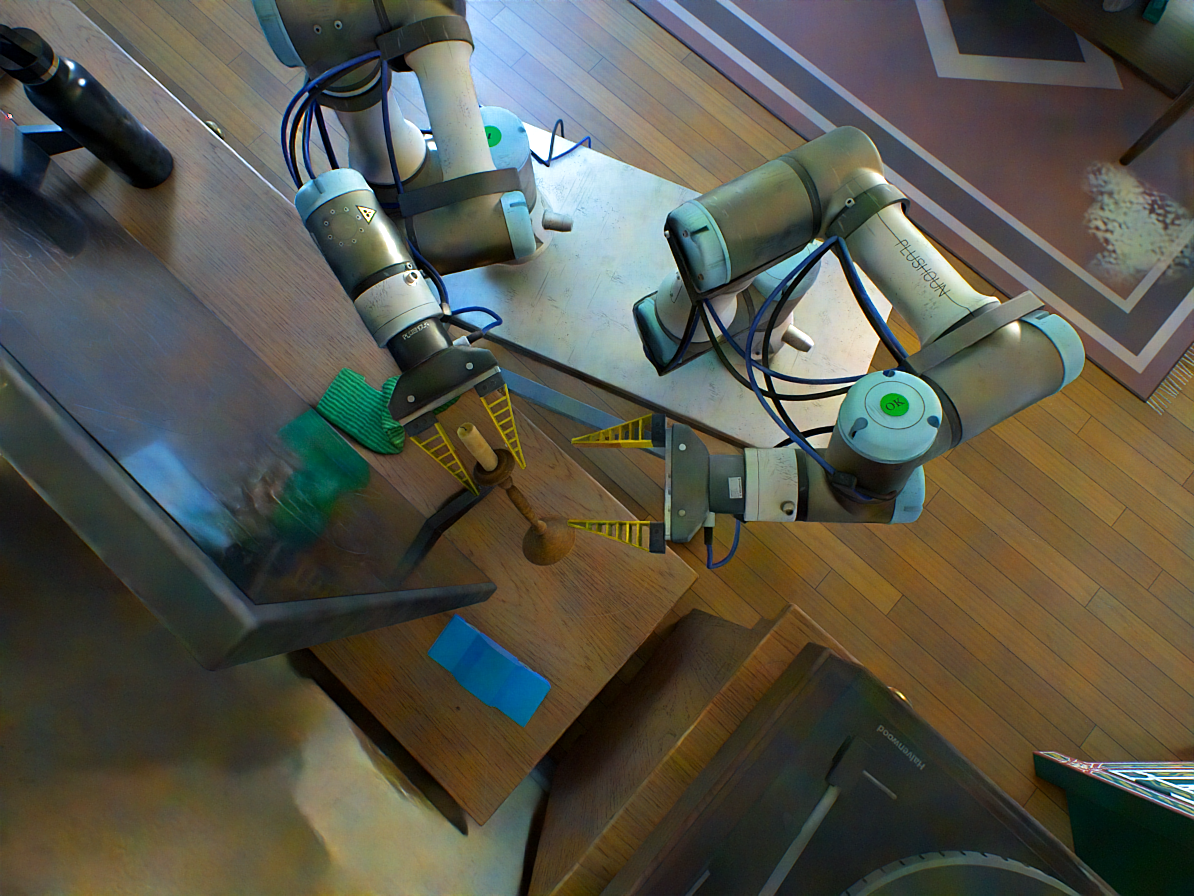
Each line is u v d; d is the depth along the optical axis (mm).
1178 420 1420
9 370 250
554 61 1583
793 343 905
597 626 833
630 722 910
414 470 870
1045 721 1304
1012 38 1590
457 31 591
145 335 455
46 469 241
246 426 461
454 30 589
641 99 1564
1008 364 457
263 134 1544
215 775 557
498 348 1447
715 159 1535
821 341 956
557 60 1584
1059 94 1562
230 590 237
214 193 945
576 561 848
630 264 978
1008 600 1348
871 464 454
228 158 955
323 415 867
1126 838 1076
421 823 749
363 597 348
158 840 462
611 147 1540
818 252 531
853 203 523
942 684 1316
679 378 945
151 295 602
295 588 283
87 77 794
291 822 582
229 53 1585
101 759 481
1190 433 1414
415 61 600
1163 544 1370
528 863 875
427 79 602
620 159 1535
